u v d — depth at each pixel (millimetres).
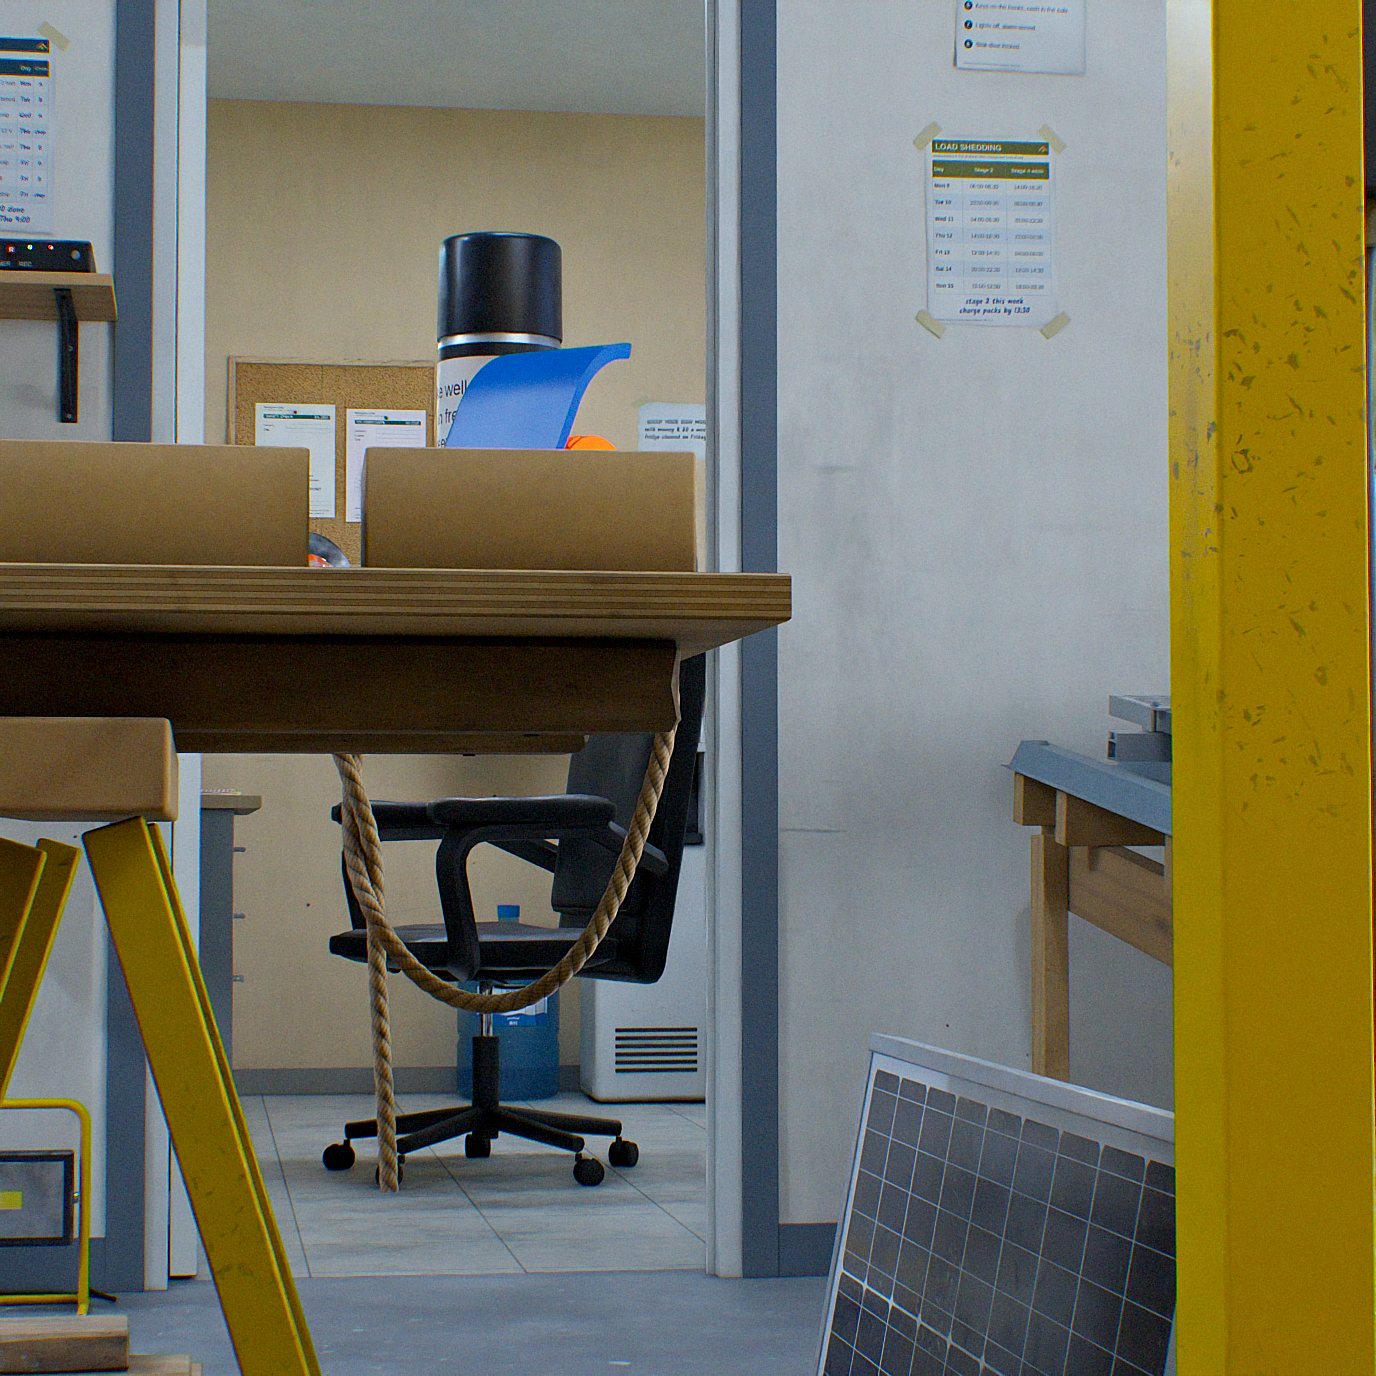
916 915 4736
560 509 1199
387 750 1556
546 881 8161
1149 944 4121
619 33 7478
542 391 1353
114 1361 2942
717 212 4757
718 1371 3837
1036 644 4788
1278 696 959
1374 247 997
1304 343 966
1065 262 4827
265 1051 8022
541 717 1264
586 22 7377
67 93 4594
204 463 1185
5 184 4572
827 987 4708
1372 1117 958
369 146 8185
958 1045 4736
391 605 1152
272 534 1189
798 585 4733
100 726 1138
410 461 1193
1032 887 4556
